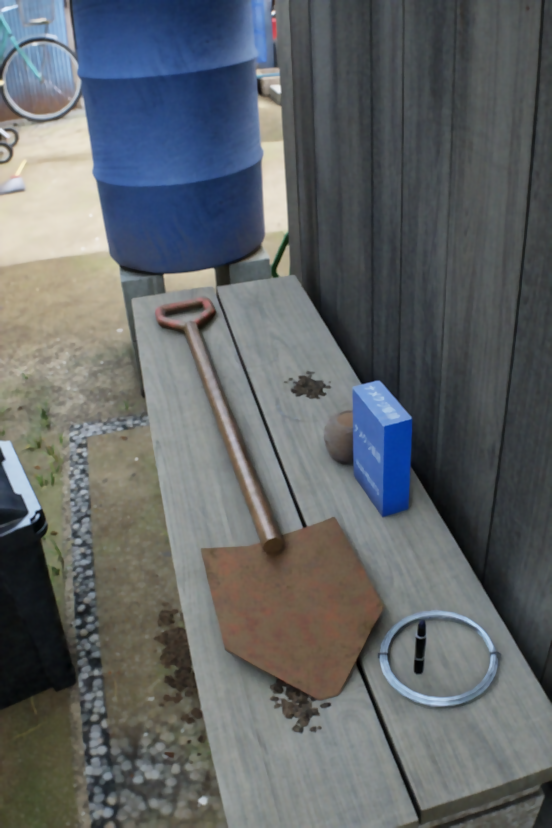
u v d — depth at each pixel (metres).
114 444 2.062
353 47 1.225
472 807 0.810
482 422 1.033
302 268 1.937
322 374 1.498
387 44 1.083
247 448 1.309
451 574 1.063
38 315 2.719
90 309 2.740
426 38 0.950
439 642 0.966
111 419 2.161
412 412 1.318
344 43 1.265
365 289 1.440
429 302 1.143
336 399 1.426
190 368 1.527
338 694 0.902
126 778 1.257
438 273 1.086
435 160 1.013
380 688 0.910
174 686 1.420
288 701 0.897
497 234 0.882
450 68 0.904
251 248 2.119
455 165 0.952
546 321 0.813
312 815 0.773
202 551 1.068
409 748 0.840
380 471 1.120
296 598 1.018
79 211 3.646
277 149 4.412
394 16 1.033
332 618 0.983
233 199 1.986
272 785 0.804
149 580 1.652
